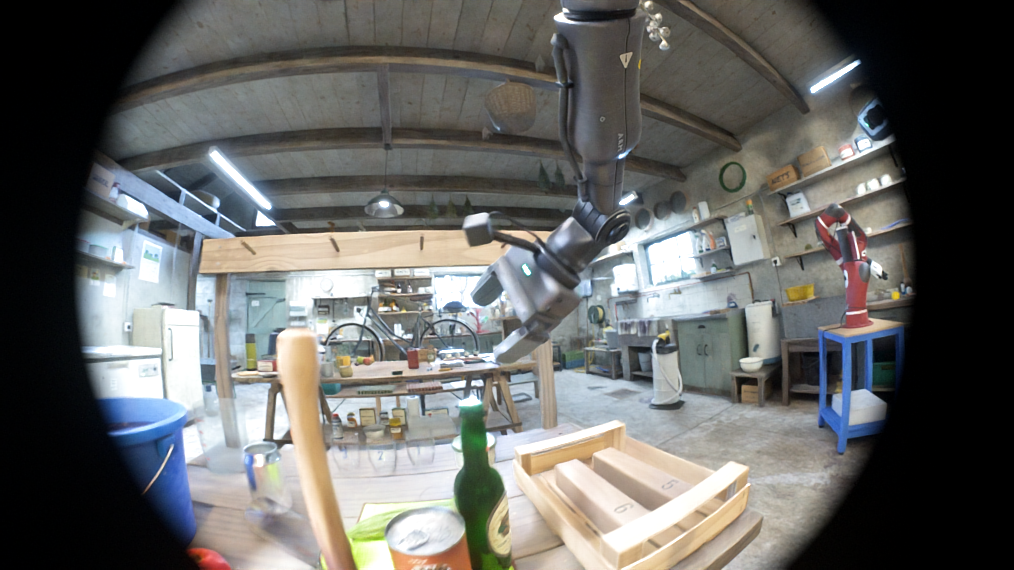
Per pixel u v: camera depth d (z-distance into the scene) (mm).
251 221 4560
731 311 2235
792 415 1374
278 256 578
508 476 464
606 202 253
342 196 3387
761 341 1973
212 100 1362
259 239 569
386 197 1989
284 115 1788
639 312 4167
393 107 2000
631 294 4304
